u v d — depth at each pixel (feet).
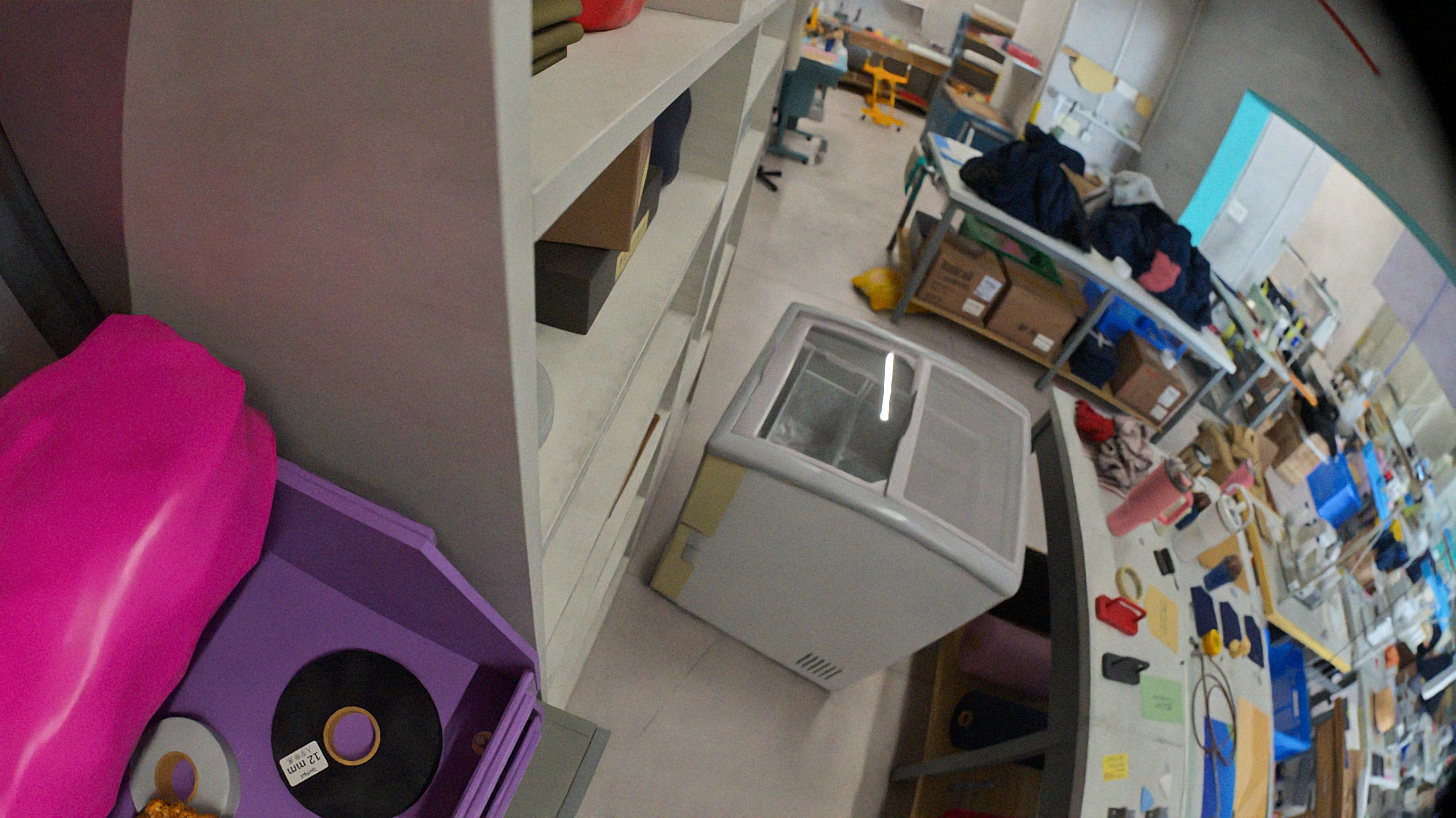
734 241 4.555
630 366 1.445
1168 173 6.408
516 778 1.509
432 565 0.775
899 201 10.921
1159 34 4.971
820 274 8.699
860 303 8.298
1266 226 5.642
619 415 2.367
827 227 9.722
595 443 1.300
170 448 0.593
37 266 0.877
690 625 5.208
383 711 1.175
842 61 9.312
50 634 0.429
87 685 0.436
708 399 6.894
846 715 4.641
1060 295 6.545
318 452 1.075
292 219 0.549
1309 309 8.129
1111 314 6.576
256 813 1.030
